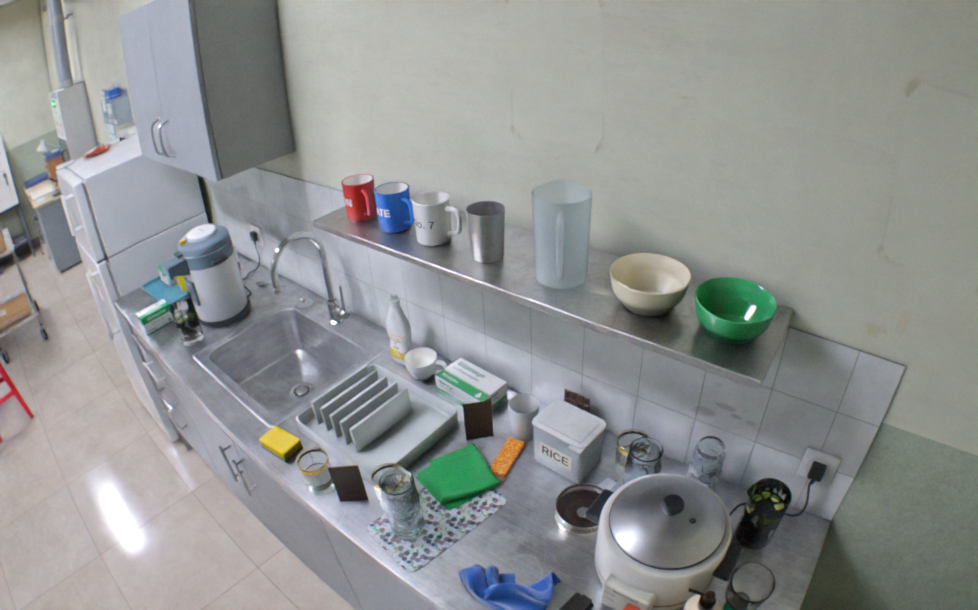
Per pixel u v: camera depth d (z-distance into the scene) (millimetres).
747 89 850
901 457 897
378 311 1819
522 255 1176
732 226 975
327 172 1691
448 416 1467
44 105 4706
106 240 2019
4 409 2671
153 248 2226
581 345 1328
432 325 1663
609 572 937
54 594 1637
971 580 833
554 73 1072
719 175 951
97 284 2210
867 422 924
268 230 2101
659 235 1083
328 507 1206
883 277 817
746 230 960
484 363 1585
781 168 870
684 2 849
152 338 1817
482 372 1534
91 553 1885
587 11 968
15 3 3936
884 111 711
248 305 1964
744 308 933
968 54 575
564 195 1186
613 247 1164
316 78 1540
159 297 2069
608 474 1271
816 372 966
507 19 1080
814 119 797
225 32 1413
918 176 712
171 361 1697
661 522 922
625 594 889
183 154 1662
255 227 2154
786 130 837
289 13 1498
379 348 1742
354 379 1510
